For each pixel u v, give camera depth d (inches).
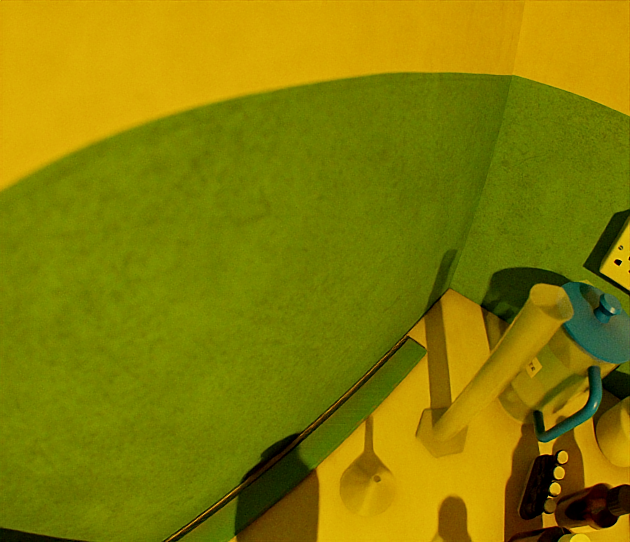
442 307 18.88
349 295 9.52
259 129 4.31
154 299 4.58
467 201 13.67
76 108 2.42
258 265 5.95
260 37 3.39
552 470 9.18
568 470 10.76
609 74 7.09
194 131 3.62
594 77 7.63
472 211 15.24
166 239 4.21
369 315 11.70
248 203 4.97
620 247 9.51
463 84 7.76
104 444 5.16
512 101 10.99
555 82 9.02
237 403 8.15
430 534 9.94
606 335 8.41
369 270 9.61
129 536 7.74
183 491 8.70
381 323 13.30
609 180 9.38
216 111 3.66
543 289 14.73
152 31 2.48
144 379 5.23
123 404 5.10
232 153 4.23
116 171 3.17
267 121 4.32
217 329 6.04
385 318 13.34
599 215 10.48
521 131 11.50
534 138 11.20
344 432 13.20
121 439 5.48
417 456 12.49
